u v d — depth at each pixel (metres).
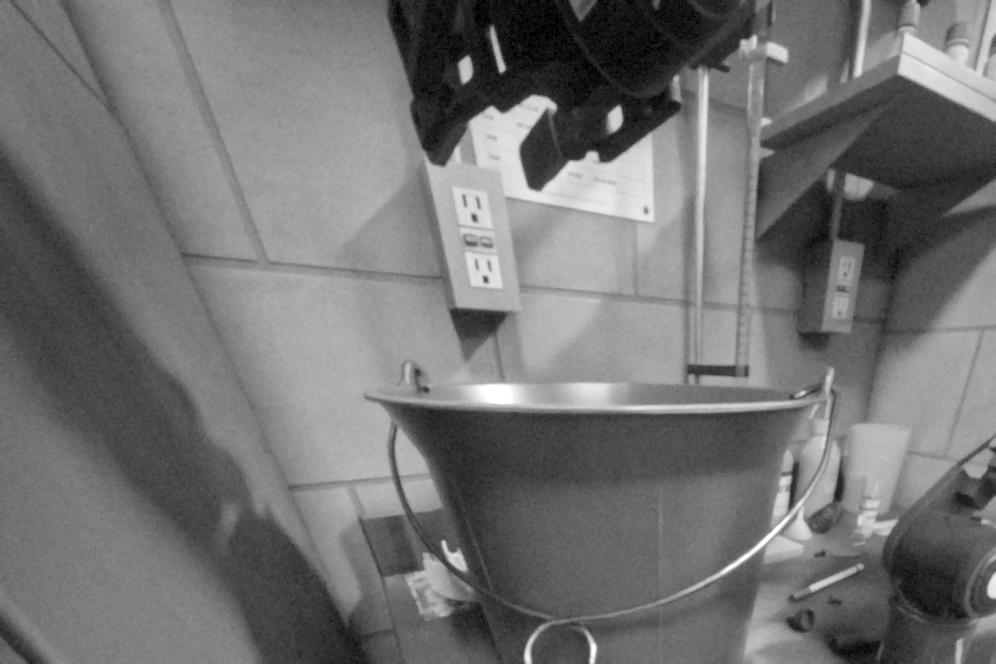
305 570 0.457
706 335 0.711
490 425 0.227
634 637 0.319
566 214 0.551
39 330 0.163
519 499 0.261
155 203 0.383
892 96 0.485
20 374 0.145
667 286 0.648
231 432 0.366
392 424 0.348
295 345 0.481
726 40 0.471
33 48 0.245
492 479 0.258
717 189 0.626
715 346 0.727
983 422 0.796
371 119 0.439
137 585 0.167
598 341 0.633
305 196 0.439
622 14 0.172
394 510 0.596
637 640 0.321
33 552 0.125
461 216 0.463
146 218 0.342
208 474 0.281
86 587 0.140
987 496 0.347
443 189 0.449
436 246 0.493
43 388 0.154
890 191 0.766
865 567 0.664
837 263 0.715
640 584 0.294
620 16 0.172
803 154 0.585
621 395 0.467
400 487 0.337
